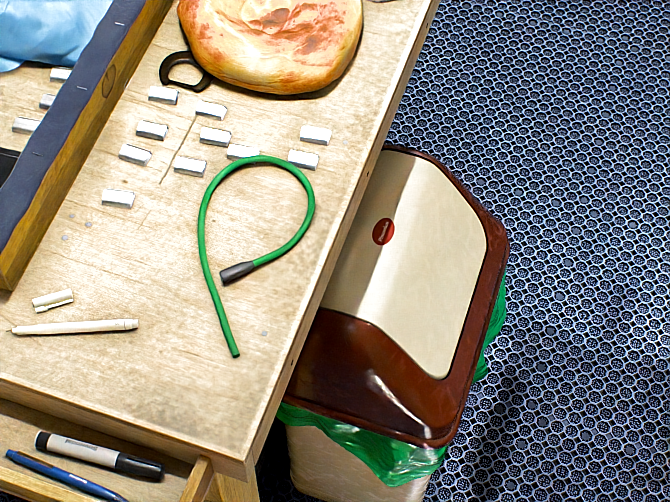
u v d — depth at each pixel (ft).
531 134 7.207
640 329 6.400
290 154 3.602
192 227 3.465
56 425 3.295
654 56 7.619
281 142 3.663
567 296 6.497
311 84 3.713
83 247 3.415
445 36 7.689
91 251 3.408
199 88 3.765
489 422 6.035
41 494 3.045
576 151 7.164
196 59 3.770
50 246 3.415
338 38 3.763
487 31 7.723
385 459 4.518
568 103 7.363
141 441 3.217
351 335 3.968
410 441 4.369
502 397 6.141
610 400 6.141
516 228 6.765
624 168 7.042
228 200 3.526
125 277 3.357
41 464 3.187
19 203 3.243
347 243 4.164
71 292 3.316
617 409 6.098
